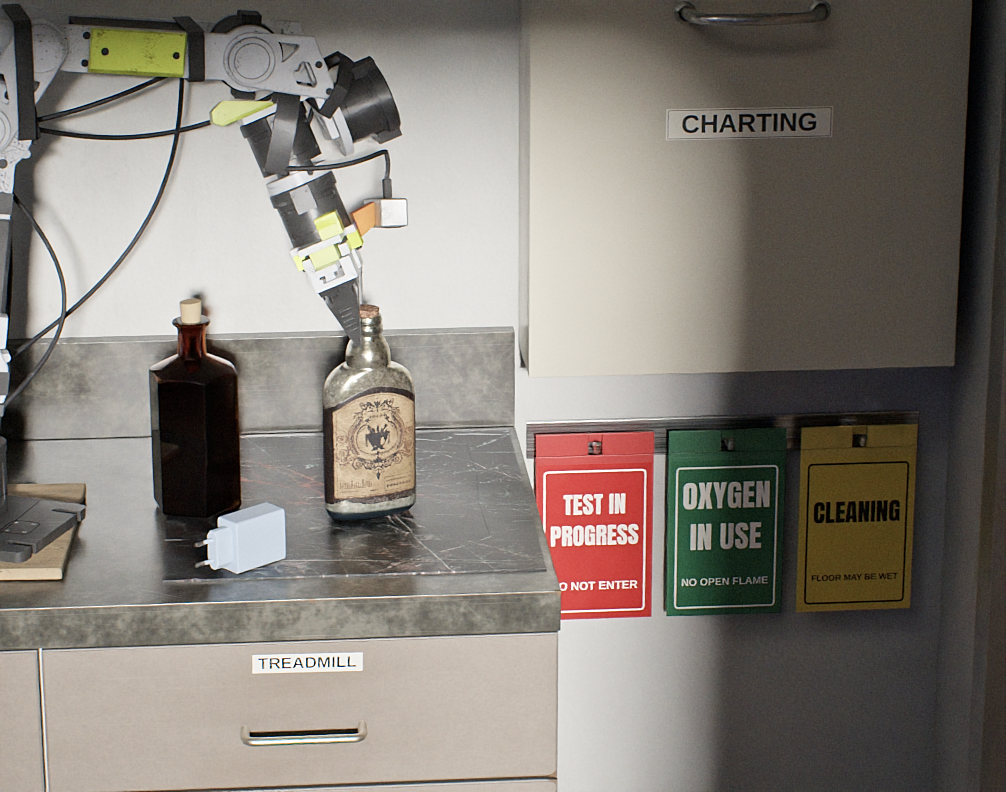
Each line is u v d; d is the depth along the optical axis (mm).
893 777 3155
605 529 3002
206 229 2903
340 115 2621
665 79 2784
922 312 2879
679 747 3122
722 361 2876
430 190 2911
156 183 2884
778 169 2821
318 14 2847
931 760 3153
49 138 2861
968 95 2916
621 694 3097
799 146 2816
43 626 2524
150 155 2875
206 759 2580
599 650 3079
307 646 2556
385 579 2581
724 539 3017
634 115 2792
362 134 2645
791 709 3119
